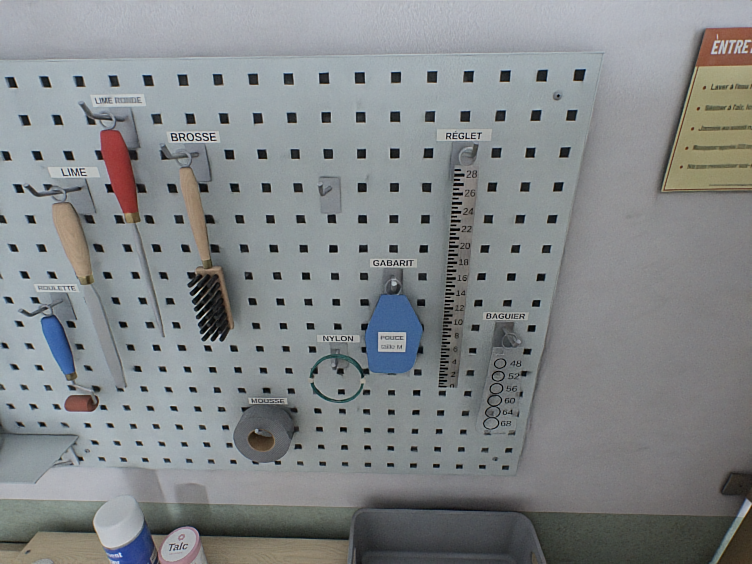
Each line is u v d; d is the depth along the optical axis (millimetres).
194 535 611
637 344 549
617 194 464
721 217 471
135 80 409
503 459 621
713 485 661
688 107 418
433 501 700
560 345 554
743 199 461
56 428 624
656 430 614
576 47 403
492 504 699
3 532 780
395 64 395
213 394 584
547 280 489
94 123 449
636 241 487
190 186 415
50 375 579
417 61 393
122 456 647
